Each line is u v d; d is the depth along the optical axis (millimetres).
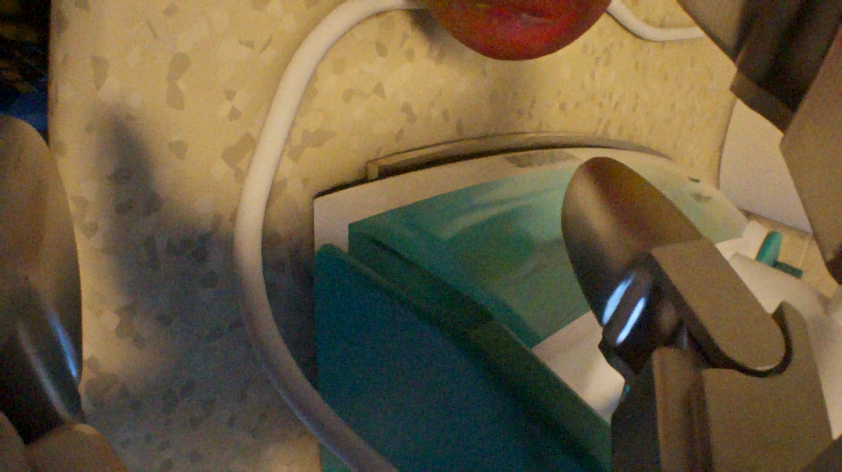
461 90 207
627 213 114
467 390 136
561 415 126
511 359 133
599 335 162
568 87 252
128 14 123
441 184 179
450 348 136
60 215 64
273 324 138
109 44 125
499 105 224
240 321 173
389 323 149
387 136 190
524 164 207
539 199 247
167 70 134
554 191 253
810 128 61
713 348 93
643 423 92
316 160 174
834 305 203
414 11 180
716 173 431
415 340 144
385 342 152
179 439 171
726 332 94
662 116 329
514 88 227
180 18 132
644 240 109
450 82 201
